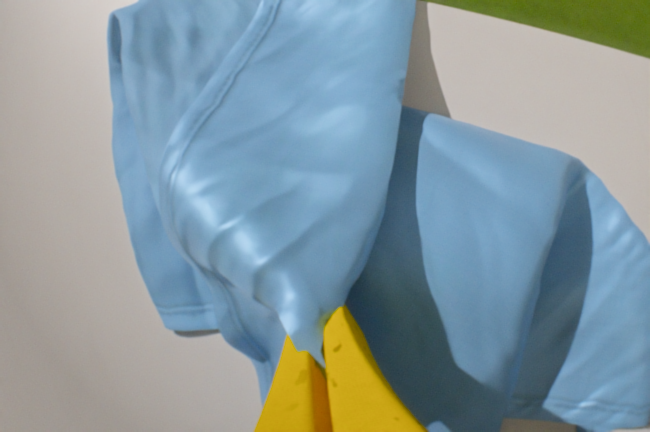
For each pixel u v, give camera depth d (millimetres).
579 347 82
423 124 102
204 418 69
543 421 76
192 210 65
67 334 71
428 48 128
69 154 101
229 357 80
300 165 80
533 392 79
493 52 129
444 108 119
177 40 103
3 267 74
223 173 72
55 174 96
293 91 100
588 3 1208
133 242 85
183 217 65
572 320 85
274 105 95
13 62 114
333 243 65
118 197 97
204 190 68
